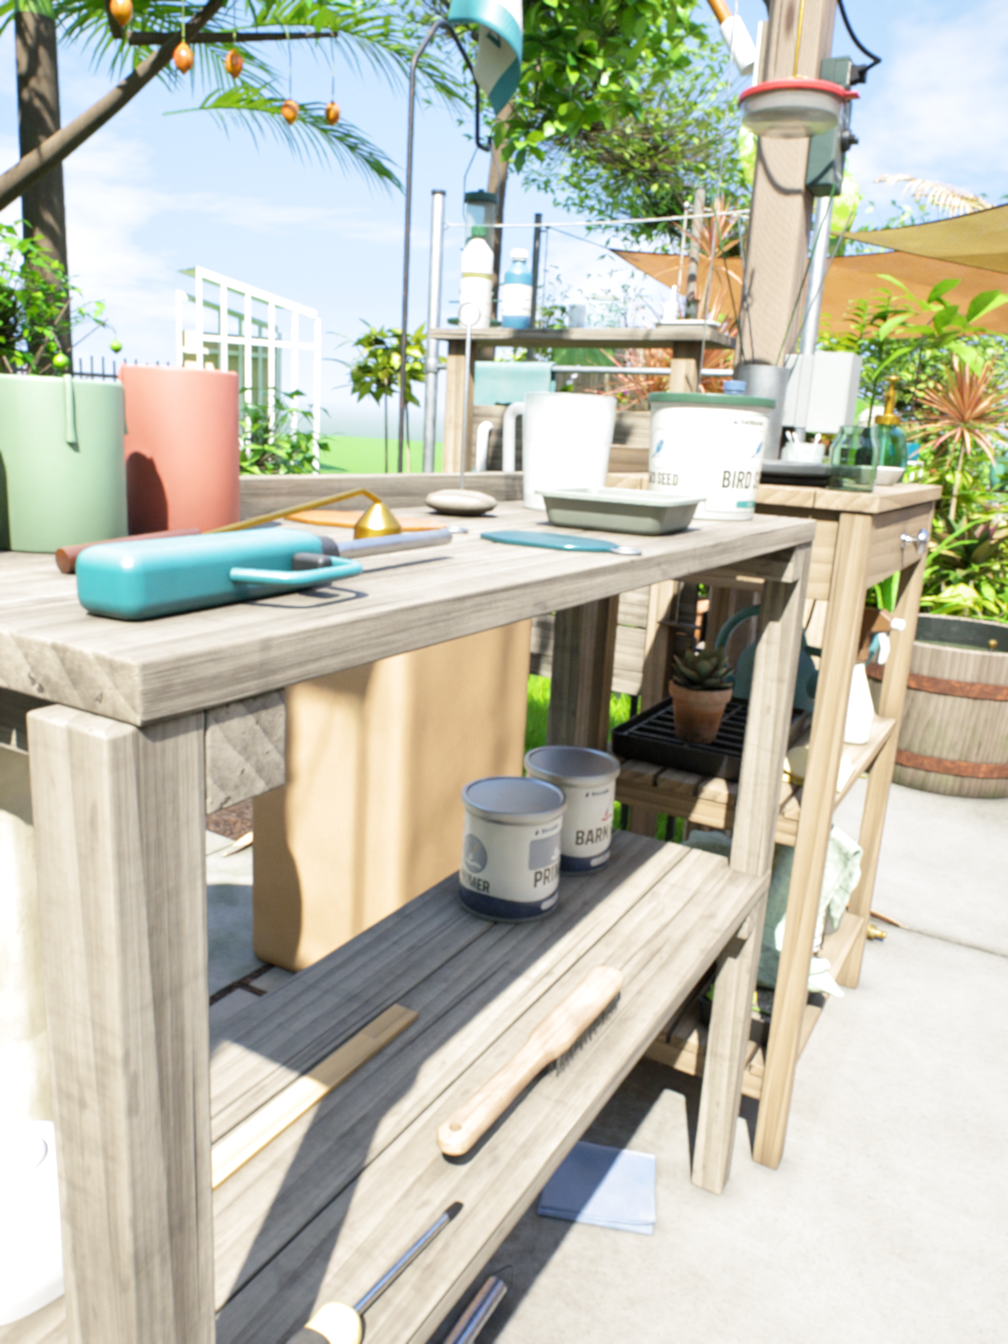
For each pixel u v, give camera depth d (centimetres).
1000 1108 143.5
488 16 179.0
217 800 34.2
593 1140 132.4
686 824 192.1
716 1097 121.4
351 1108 71.1
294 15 448.3
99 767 30.1
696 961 94.1
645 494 86.0
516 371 338.9
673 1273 111.8
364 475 85.4
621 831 124.3
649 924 100.8
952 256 493.4
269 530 43.1
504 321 194.2
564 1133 69.9
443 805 160.5
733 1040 118.9
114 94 414.6
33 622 34.2
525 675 177.7
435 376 357.3
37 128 503.7
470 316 197.9
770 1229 118.9
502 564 56.1
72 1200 35.4
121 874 31.0
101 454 50.6
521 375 338.4
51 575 43.9
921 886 216.4
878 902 207.5
